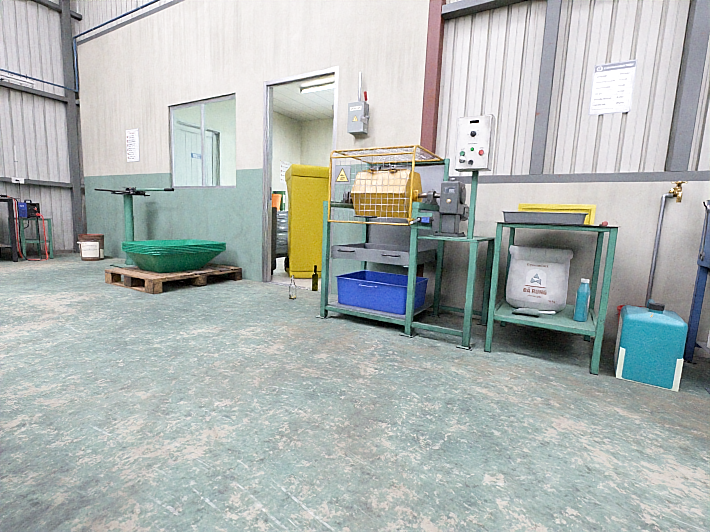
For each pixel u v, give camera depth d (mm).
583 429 1297
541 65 2377
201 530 820
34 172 5139
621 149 2296
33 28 4968
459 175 2816
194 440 1141
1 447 1070
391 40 2879
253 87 3660
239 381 1555
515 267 2171
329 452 1111
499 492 975
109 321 2302
